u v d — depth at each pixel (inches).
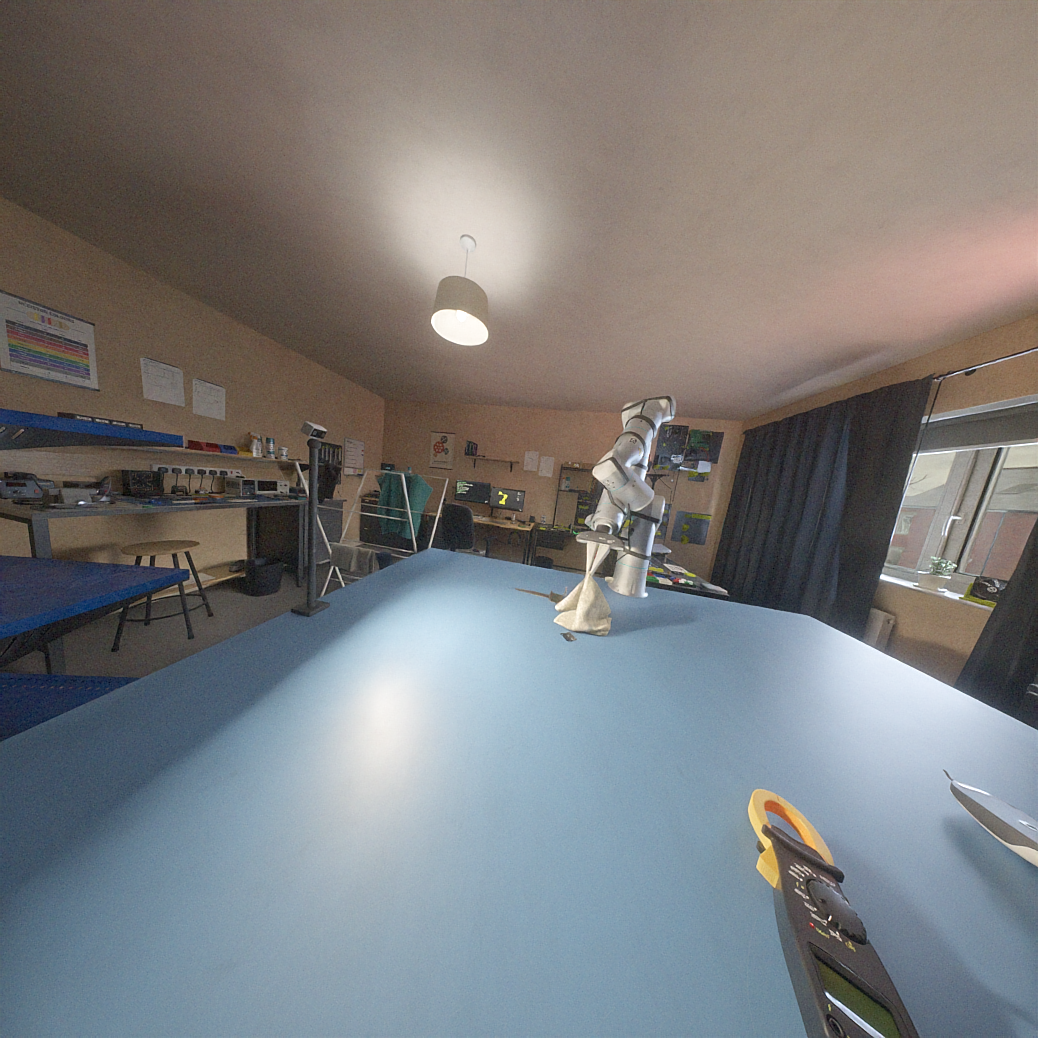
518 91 29.78
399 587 33.60
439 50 27.58
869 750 17.61
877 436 67.96
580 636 27.28
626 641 27.39
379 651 21.41
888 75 25.79
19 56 31.84
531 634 26.55
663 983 8.16
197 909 8.46
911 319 54.94
